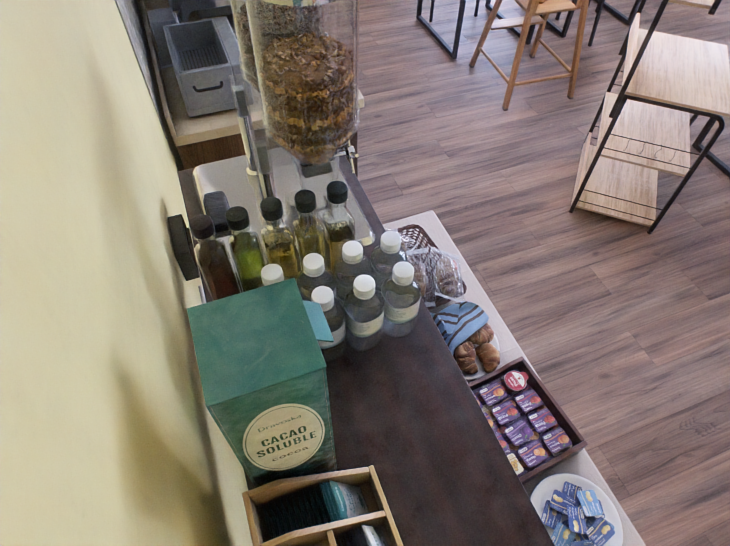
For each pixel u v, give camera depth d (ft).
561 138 10.276
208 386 1.342
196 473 2.067
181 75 5.284
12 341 0.882
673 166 7.830
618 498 6.043
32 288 1.026
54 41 1.809
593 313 7.668
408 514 2.243
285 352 1.409
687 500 6.045
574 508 3.549
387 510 2.080
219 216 3.165
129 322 1.708
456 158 9.823
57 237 1.256
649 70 7.401
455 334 4.263
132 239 2.158
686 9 13.900
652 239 8.624
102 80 2.570
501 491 2.310
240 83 5.591
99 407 1.203
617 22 13.357
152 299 2.210
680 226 8.826
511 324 7.516
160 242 2.923
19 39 1.415
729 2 14.217
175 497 1.641
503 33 12.871
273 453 1.732
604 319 7.605
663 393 6.887
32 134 1.294
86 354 1.220
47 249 1.167
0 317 0.865
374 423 2.494
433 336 2.805
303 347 1.420
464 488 2.315
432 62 11.951
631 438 6.496
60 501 0.886
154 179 3.493
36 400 0.906
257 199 3.353
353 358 2.711
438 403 2.565
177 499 1.659
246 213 2.386
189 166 5.870
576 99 11.139
